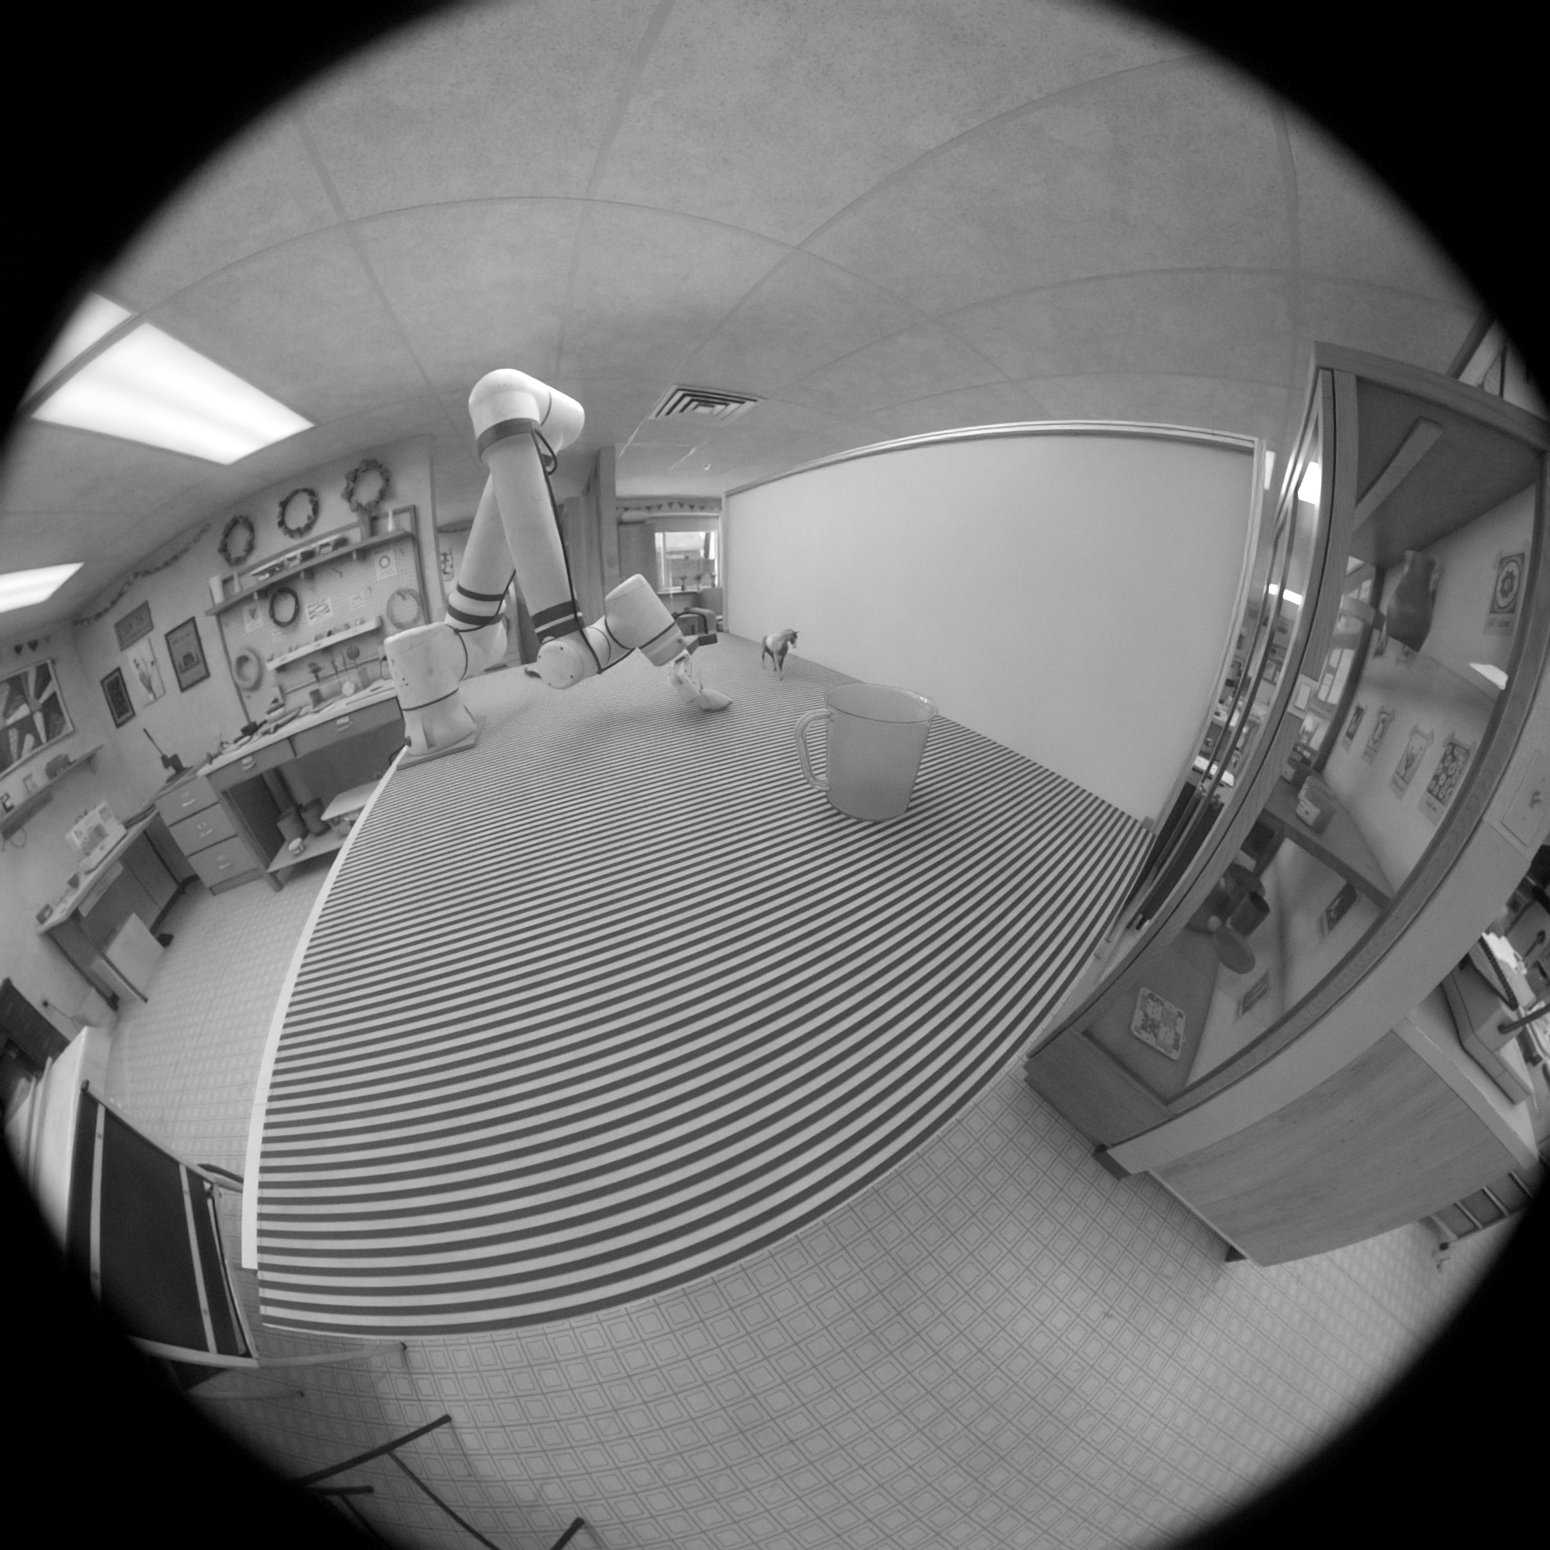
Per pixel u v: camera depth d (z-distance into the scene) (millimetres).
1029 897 420
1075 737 647
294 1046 153
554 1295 90
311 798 1510
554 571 573
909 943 374
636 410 1633
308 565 937
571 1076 238
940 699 928
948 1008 307
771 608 1479
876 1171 191
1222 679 359
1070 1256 382
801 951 367
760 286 643
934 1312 351
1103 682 566
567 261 376
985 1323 294
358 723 1223
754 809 573
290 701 1209
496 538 628
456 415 1047
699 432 2158
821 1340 320
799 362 1195
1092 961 1216
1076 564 533
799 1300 414
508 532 511
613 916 391
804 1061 271
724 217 325
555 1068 241
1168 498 338
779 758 711
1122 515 420
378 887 367
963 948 364
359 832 456
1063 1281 328
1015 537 616
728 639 1703
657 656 789
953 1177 663
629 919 390
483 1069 223
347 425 624
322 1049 169
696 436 2239
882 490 847
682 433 2145
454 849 455
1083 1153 625
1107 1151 571
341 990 230
